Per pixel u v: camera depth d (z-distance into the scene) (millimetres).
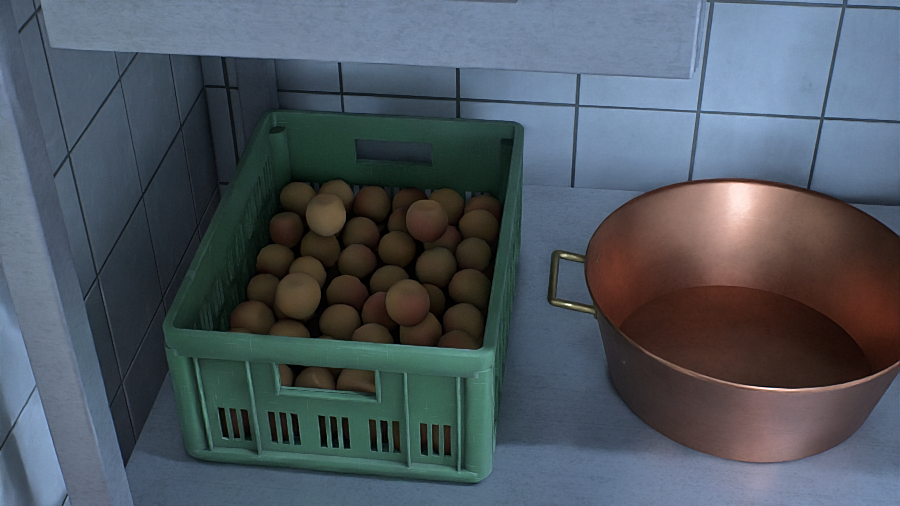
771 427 1152
